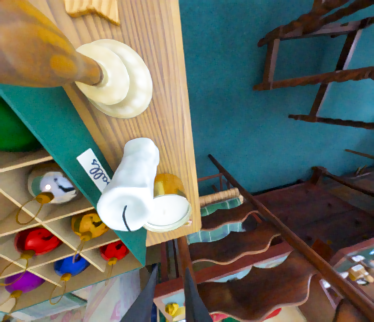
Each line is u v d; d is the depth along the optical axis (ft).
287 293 0.955
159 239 0.978
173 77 0.512
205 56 2.451
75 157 0.418
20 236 0.502
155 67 0.485
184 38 2.264
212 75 2.626
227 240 1.390
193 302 0.325
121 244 0.654
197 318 0.290
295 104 3.344
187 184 0.784
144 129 0.581
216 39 2.366
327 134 4.092
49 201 0.408
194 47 2.352
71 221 0.534
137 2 0.400
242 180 4.248
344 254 1.872
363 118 4.099
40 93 0.356
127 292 2.306
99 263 0.689
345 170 5.256
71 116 0.454
